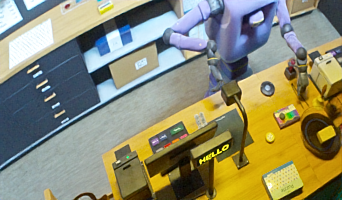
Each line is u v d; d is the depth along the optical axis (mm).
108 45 2365
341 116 1733
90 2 2100
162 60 2887
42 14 2074
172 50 2935
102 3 2039
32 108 2261
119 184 1404
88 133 2727
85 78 2387
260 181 1573
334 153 1643
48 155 2644
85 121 2774
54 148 2670
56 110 2446
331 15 3067
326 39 3230
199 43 1529
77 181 2558
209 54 1522
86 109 2660
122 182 1408
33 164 2610
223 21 1690
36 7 1996
